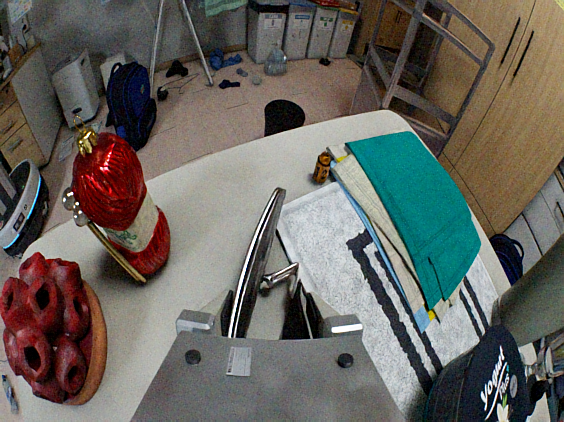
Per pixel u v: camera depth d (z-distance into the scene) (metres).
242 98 1.537
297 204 0.201
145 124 1.139
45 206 0.782
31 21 0.512
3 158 0.810
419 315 0.158
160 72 1.670
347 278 0.171
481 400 0.069
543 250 0.615
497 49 0.604
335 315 0.110
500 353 0.083
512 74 0.571
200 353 0.069
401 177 0.219
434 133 0.849
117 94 0.876
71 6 0.754
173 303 0.145
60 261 0.099
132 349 0.119
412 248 0.178
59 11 0.692
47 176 0.931
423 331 0.151
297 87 1.725
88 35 1.026
